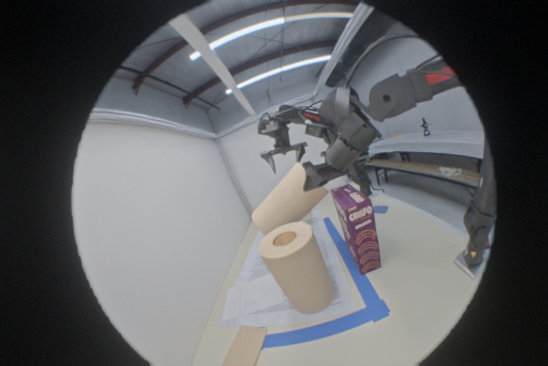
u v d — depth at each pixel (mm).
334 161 280
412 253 313
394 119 2633
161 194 404
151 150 395
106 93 607
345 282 347
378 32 1074
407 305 203
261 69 2849
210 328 325
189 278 387
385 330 183
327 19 1366
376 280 306
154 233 330
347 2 738
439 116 1433
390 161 2089
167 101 1962
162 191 412
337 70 2642
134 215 280
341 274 379
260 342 255
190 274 400
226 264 619
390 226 459
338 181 1126
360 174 672
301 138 1036
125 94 960
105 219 187
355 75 3027
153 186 377
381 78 2272
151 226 328
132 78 992
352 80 3284
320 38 2049
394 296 241
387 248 381
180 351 200
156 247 319
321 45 2170
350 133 232
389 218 501
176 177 504
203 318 349
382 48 1637
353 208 288
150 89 1483
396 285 262
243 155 1066
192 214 534
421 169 1324
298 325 280
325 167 294
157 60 1038
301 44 2208
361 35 1325
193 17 660
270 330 287
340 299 306
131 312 155
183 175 552
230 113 3806
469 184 666
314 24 1517
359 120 211
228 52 1771
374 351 154
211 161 851
